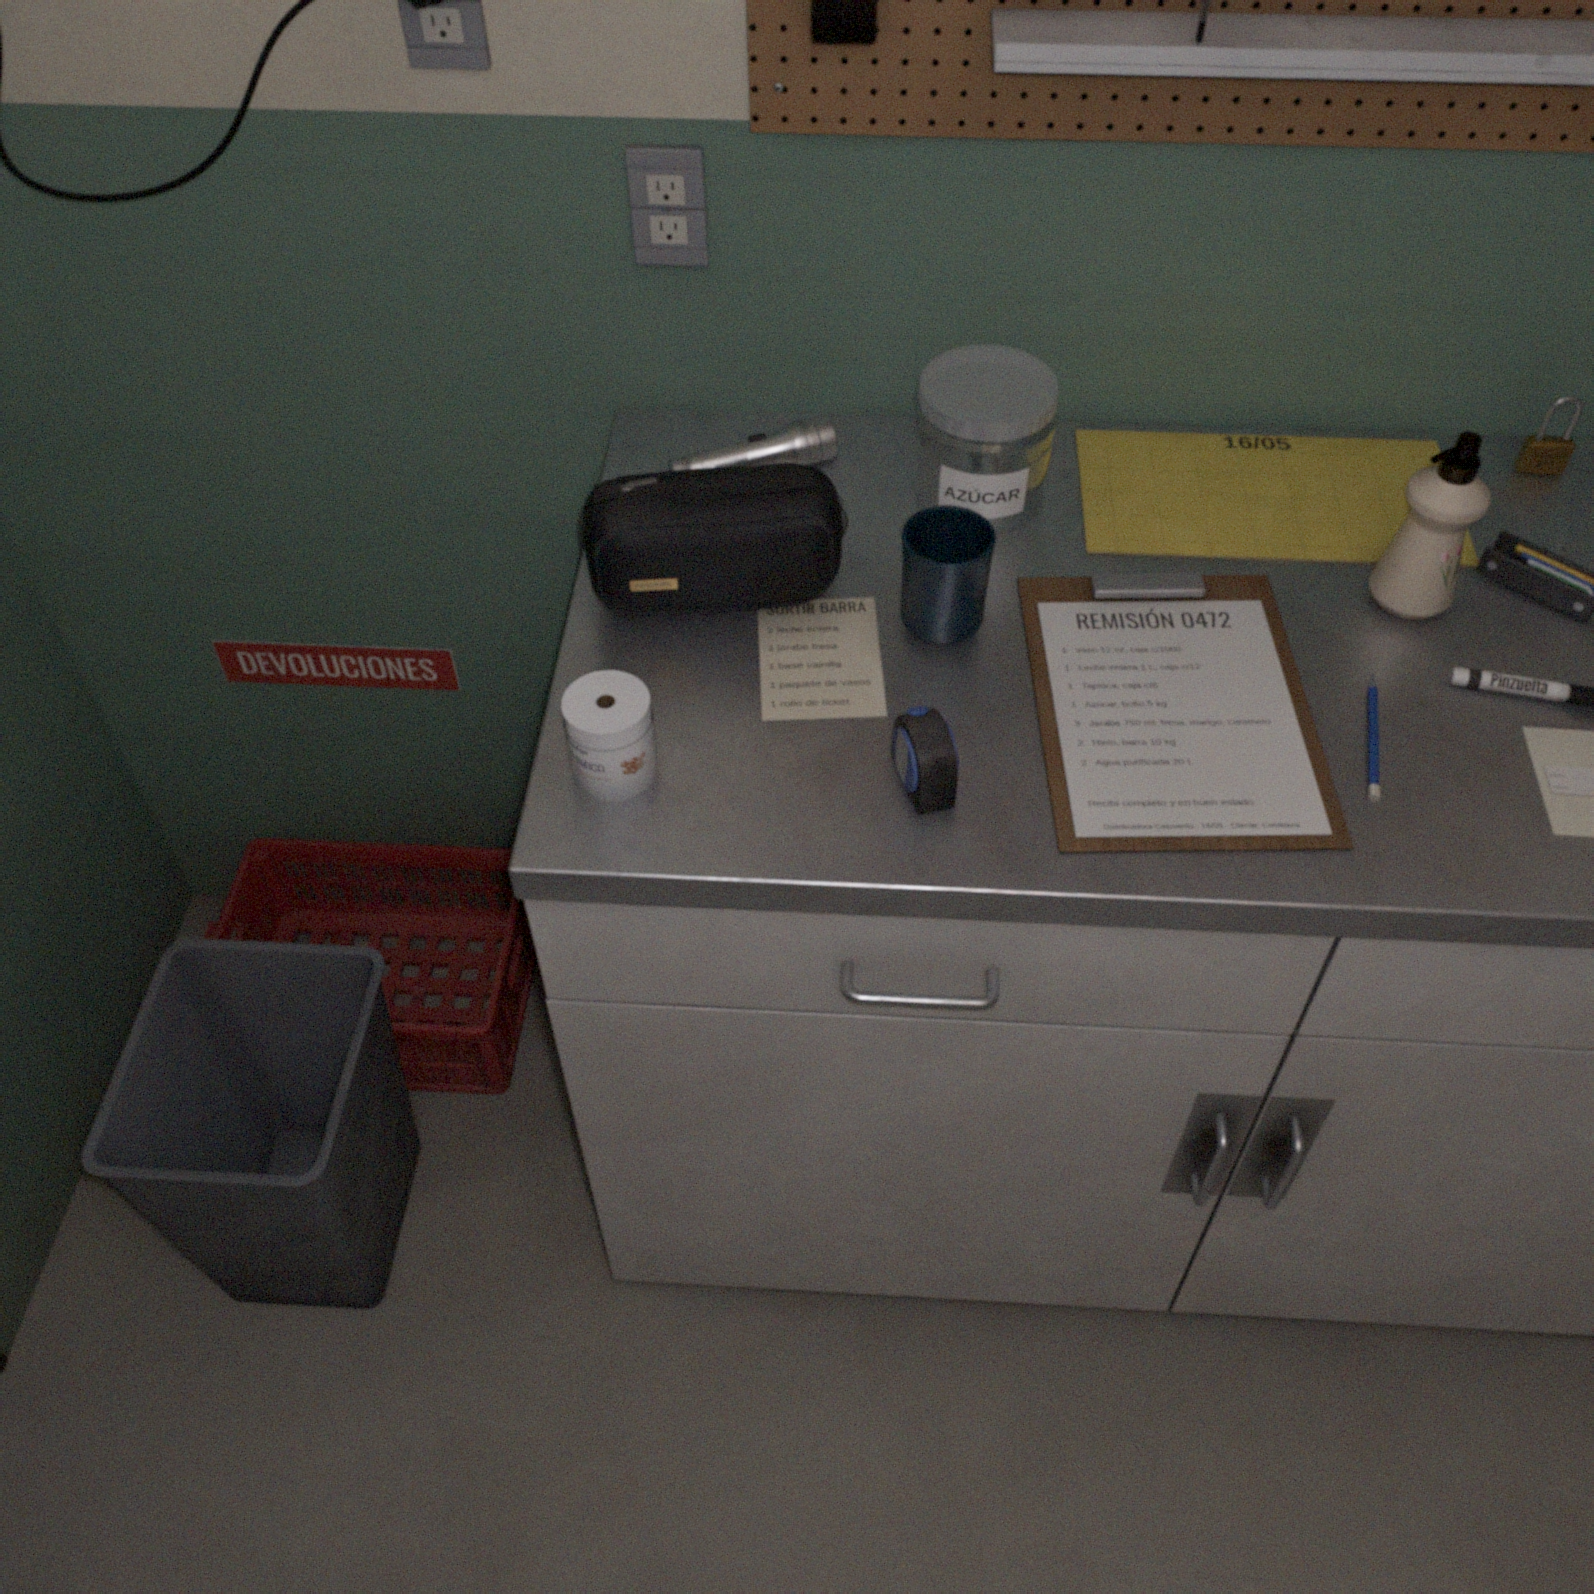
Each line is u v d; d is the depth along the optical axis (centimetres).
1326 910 114.8
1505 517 144.3
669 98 132.8
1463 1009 125.3
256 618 183.9
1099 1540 169.0
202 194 142.3
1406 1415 177.7
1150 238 139.9
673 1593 165.7
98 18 130.5
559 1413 178.3
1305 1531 169.5
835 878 116.5
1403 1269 163.2
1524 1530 169.4
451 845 215.7
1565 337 145.0
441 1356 182.7
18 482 170.1
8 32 131.9
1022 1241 163.7
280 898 220.3
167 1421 177.9
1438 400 151.1
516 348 152.9
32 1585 166.6
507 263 145.8
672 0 126.5
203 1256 174.5
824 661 131.9
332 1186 161.1
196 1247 172.2
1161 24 121.0
